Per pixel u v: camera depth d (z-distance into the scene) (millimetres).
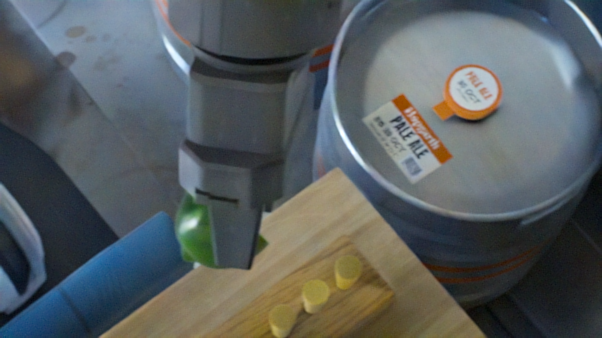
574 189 1581
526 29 1718
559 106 1674
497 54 1693
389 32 1712
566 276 1960
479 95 1638
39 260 1300
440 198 1627
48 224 1775
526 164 1641
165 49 2040
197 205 735
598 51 1678
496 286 1857
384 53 1693
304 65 673
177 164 2001
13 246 1259
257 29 633
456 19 1715
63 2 2098
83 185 1982
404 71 1680
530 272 1960
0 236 1247
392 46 1697
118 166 1996
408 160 1636
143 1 2105
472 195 1625
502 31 1711
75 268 1753
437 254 1683
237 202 668
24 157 1810
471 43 1698
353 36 1718
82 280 1069
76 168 1992
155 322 1001
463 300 1884
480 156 1639
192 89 661
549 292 1950
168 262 1082
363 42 1720
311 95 738
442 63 1683
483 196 1626
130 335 996
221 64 661
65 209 1784
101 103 2034
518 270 1817
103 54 2066
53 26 2081
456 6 1732
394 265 1026
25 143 1818
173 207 1975
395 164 1637
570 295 1949
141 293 1087
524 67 1689
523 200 1636
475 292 1848
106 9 2097
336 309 980
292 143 687
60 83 2044
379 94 1669
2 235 1249
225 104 660
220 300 1010
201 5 635
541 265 1965
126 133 2017
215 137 671
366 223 1039
